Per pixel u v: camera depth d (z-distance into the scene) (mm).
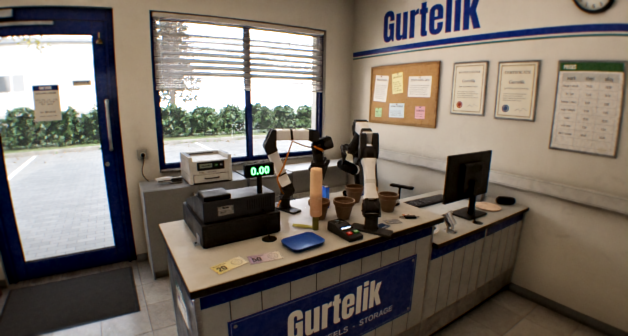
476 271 2173
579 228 2097
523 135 2379
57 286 2536
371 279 1571
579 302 2117
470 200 2195
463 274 2076
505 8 2346
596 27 1839
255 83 3381
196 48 2988
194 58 3002
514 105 2396
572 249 2147
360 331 1609
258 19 3217
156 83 2888
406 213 1766
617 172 1859
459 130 2850
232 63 3201
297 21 3450
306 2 3460
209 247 1332
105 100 2651
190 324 1261
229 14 3053
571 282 2163
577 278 2125
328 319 1466
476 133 2715
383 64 3524
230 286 1104
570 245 2158
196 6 2877
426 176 3218
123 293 2515
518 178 2406
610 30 1766
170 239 1411
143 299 2461
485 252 2189
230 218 1379
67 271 2759
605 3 1738
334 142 4044
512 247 2441
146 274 2831
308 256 1273
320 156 1791
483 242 2140
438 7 2851
